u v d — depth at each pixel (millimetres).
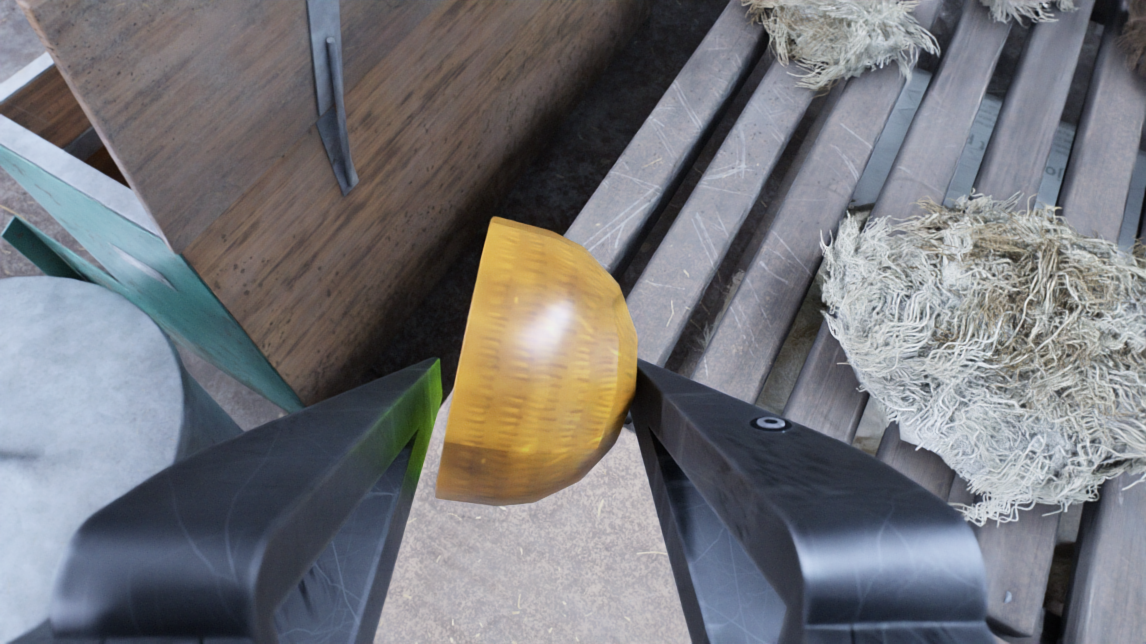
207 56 526
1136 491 383
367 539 111
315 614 101
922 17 566
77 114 837
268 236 794
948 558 71
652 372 132
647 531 358
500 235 122
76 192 704
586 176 1511
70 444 655
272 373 962
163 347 730
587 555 351
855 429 393
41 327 715
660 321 418
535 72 1247
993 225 358
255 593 67
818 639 69
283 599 74
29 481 634
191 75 523
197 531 70
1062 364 340
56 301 739
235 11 524
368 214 967
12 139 726
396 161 966
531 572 346
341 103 737
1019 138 507
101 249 896
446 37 930
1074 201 481
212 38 519
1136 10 561
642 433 135
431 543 350
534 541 353
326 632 99
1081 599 357
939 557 71
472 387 110
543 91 1323
